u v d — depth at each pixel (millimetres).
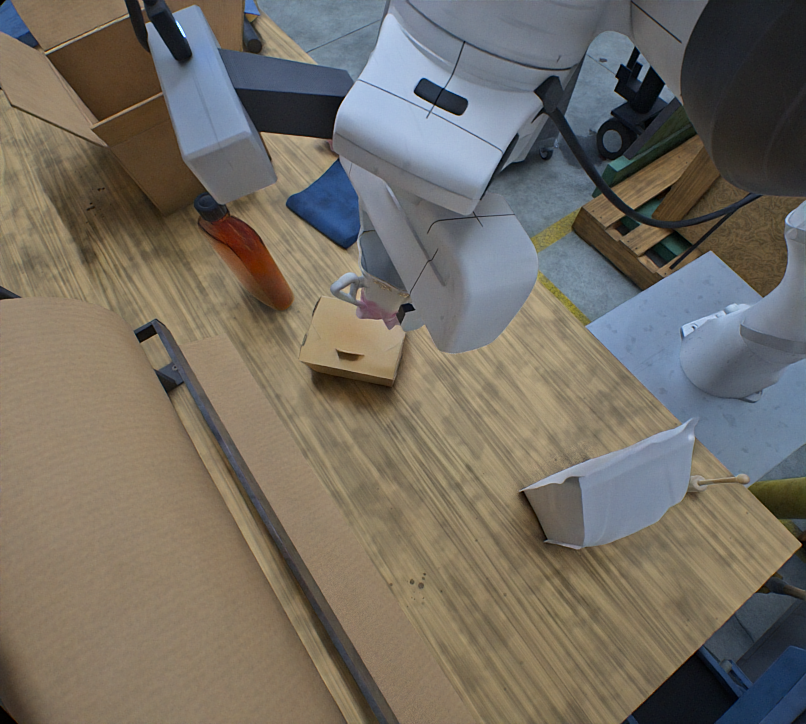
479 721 462
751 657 1152
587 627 494
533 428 584
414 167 158
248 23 887
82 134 572
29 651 247
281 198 748
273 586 518
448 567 522
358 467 570
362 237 320
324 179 754
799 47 107
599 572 515
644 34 170
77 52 712
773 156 131
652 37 165
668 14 150
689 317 830
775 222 1262
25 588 260
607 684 472
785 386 772
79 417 324
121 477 312
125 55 759
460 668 482
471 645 490
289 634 328
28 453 297
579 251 1707
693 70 141
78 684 241
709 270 869
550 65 166
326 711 304
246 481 417
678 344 809
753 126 127
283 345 640
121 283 689
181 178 701
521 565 521
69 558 271
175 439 376
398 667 398
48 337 353
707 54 132
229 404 496
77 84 747
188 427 596
